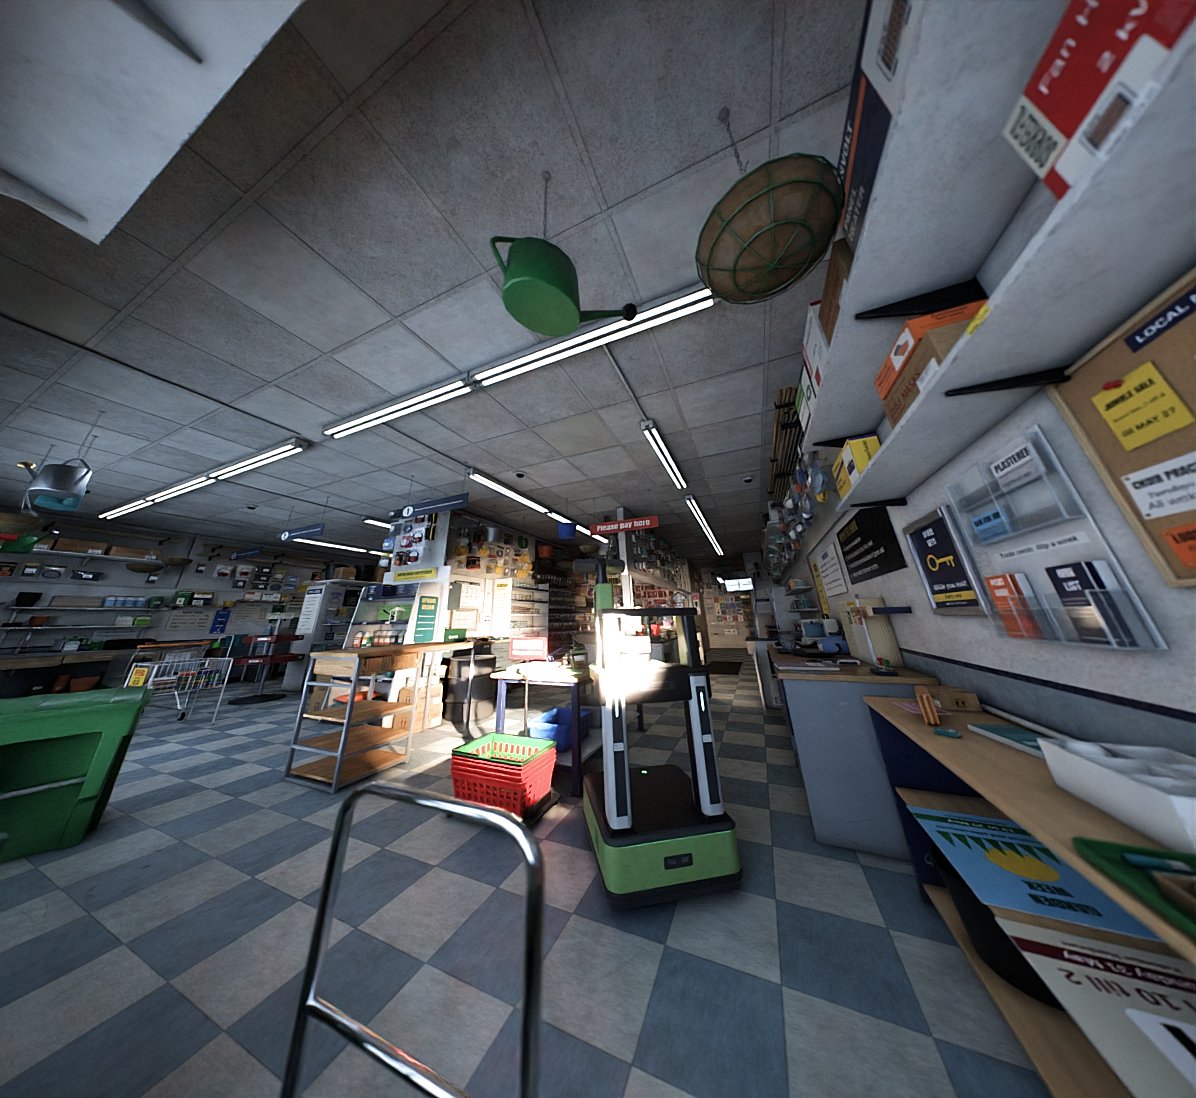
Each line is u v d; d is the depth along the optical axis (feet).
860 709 4.916
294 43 3.120
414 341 6.444
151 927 3.584
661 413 8.885
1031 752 2.516
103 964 3.198
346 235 4.665
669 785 4.943
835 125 3.723
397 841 4.909
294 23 3.014
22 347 6.372
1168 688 1.997
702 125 3.699
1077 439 2.176
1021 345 2.012
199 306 5.644
